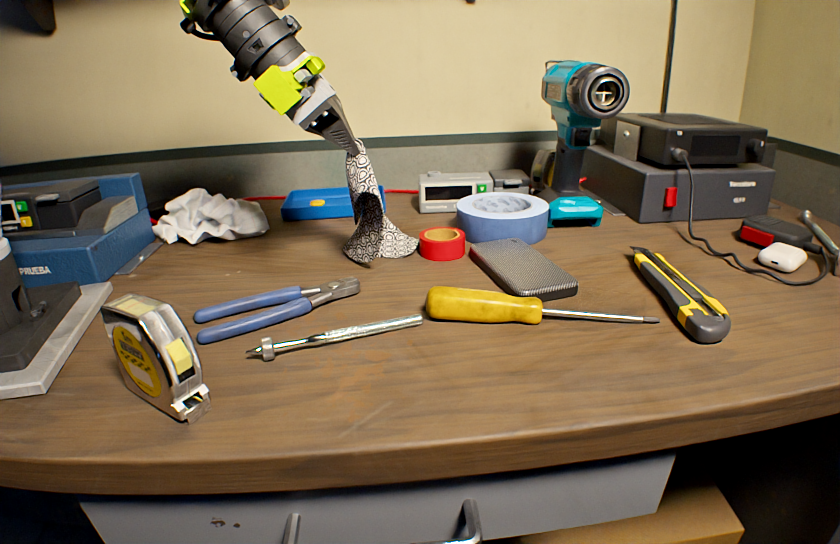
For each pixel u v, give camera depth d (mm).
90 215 511
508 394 316
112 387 326
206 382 334
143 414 300
